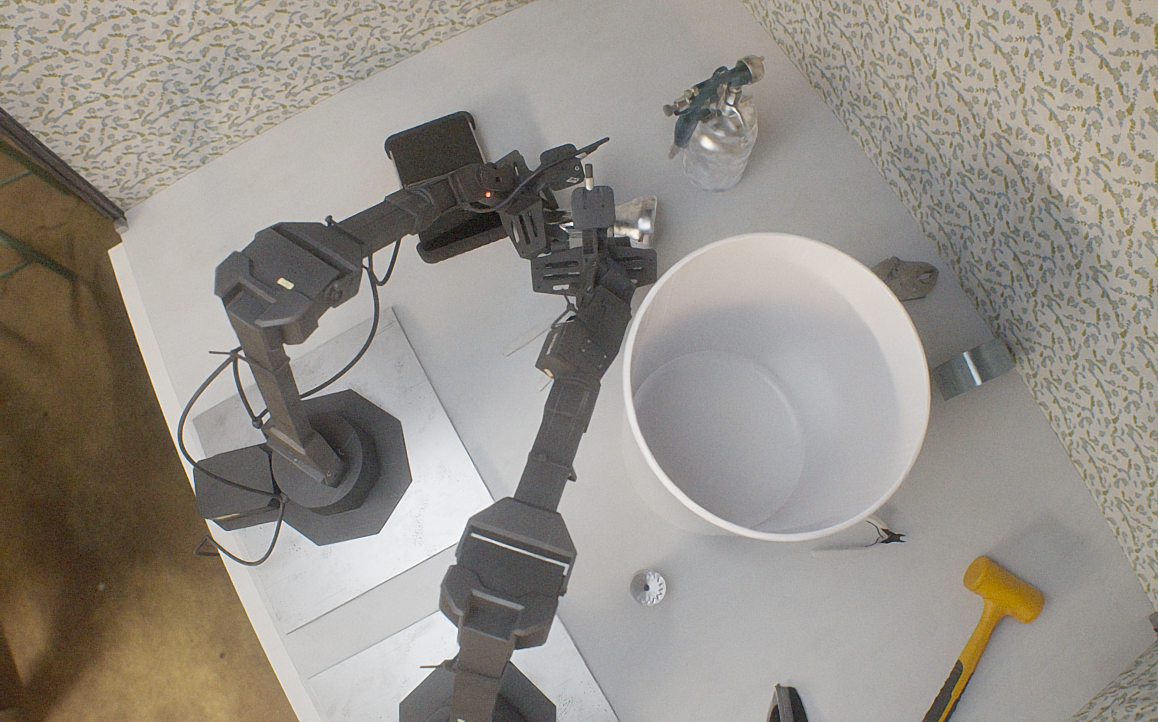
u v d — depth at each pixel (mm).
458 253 1057
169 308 1057
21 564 1825
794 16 1082
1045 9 663
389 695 907
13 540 1843
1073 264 814
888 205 1088
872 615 934
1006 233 904
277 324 584
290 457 847
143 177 1062
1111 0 584
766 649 926
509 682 903
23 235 2094
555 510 659
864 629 930
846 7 959
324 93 1135
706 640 931
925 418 638
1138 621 917
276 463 904
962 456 987
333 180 1107
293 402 724
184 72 933
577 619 940
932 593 939
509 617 595
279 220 1091
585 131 1123
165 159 1058
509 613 591
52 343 1996
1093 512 962
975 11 754
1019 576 941
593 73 1151
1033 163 797
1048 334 916
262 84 1040
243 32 932
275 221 1091
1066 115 713
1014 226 882
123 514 1865
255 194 1104
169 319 1052
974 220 952
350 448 908
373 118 1135
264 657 1770
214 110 1030
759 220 1082
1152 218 669
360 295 1057
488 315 1047
